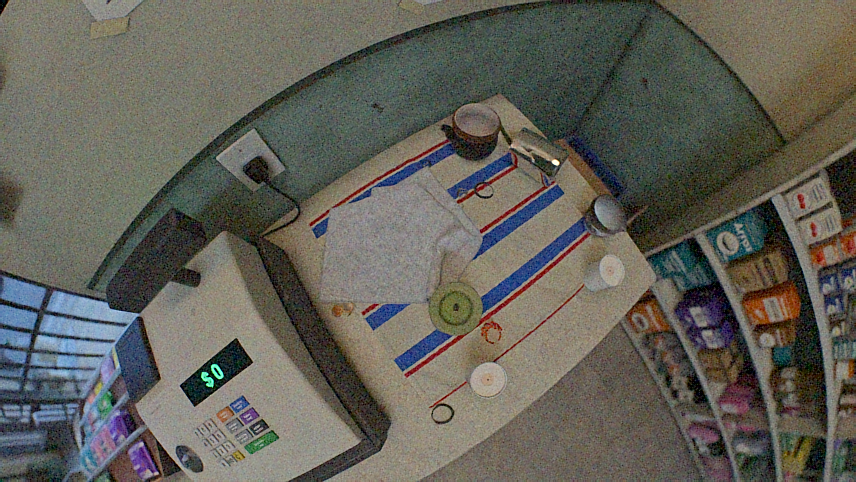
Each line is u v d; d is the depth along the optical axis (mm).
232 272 311
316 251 527
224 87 241
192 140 262
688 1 407
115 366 387
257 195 442
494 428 458
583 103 1033
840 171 221
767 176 425
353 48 321
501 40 465
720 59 457
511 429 1278
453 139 534
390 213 536
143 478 219
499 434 1270
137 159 207
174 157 256
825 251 261
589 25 535
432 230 541
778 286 468
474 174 577
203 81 212
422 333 497
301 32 250
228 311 299
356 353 484
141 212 263
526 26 455
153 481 221
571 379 1346
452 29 383
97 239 210
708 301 784
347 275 515
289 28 234
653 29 596
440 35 384
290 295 415
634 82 827
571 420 1290
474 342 496
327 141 457
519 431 1275
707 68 522
